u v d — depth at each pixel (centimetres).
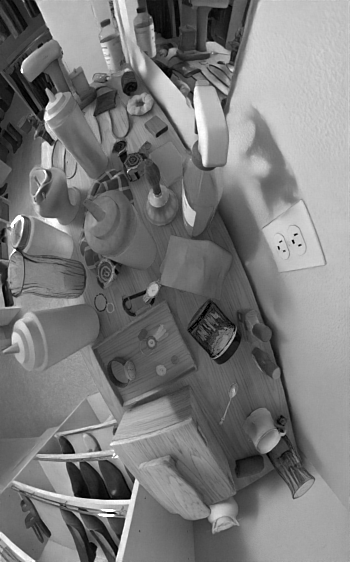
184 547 17.2
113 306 36.6
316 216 14.0
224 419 36.0
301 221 16.2
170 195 35.6
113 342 36.1
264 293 35.6
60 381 120.9
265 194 21.7
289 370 33.8
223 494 22.8
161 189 32.3
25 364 14.4
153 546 13.1
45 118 16.0
